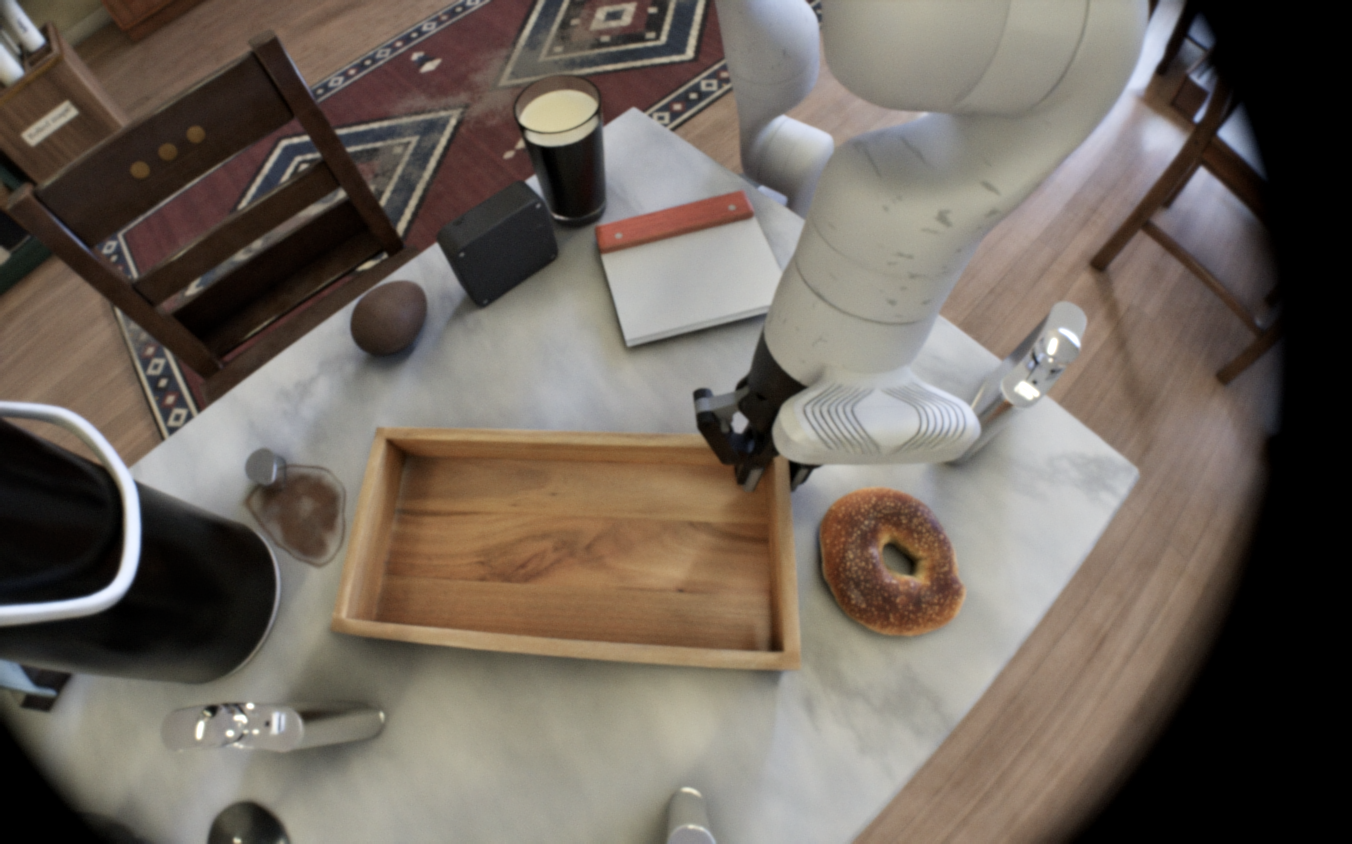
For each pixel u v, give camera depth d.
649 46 1.863
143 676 0.361
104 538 0.304
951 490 0.435
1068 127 0.179
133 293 0.757
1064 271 1.303
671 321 0.524
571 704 0.400
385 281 0.602
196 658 0.383
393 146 1.782
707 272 0.544
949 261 0.224
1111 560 1.000
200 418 0.551
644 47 1.863
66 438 1.430
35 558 0.259
